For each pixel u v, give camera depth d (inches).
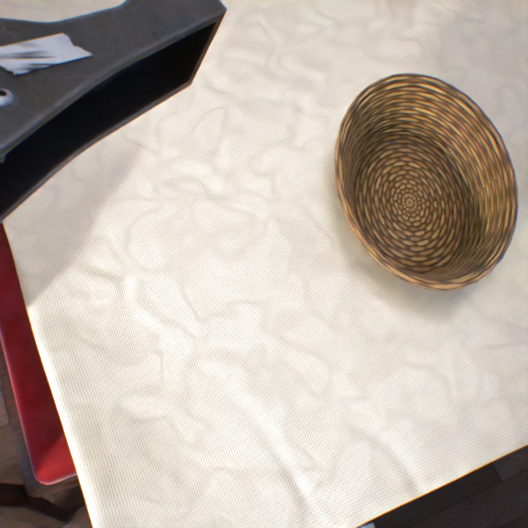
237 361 24.54
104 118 6.07
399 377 24.52
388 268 23.48
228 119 28.95
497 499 51.04
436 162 28.20
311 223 27.01
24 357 35.49
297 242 26.64
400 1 32.15
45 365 23.90
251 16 31.41
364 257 26.47
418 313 25.58
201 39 6.62
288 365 24.55
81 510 49.61
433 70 30.49
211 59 30.27
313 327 25.19
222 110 29.13
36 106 4.52
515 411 24.02
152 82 6.68
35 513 37.52
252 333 25.01
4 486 32.43
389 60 30.63
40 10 31.07
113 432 23.24
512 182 25.10
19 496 33.77
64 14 31.03
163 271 25.91
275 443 23.38
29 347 35.72
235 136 28.60
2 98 4.37
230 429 23.52
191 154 28.15
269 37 30.92
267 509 22.42
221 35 30.87
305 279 25.99
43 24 5.05
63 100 4.67
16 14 30.92
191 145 28.33
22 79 4.61
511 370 24.78
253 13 31.49
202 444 23.27
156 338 24.79
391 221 26.96
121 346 24.61
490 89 30.16
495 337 25.30
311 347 24.87
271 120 29.01
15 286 37.11
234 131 28.71
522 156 28.73
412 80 27.11
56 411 34.39
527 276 26.40
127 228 26.61
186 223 26.80
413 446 23.43
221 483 22.76
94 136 5.88
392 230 26.79
